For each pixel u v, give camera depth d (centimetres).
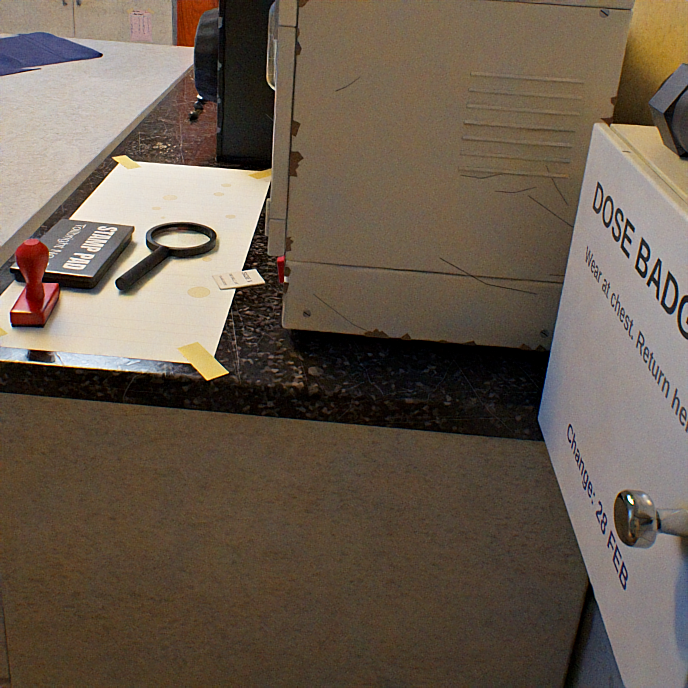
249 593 67.5
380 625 67.8
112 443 63.0
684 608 31.5
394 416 59.2
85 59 199.2
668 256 35.7
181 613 68.8
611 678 61.5
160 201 91.0
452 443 60.9
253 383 59.3
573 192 58.6
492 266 61.1
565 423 48.9
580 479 45.3
